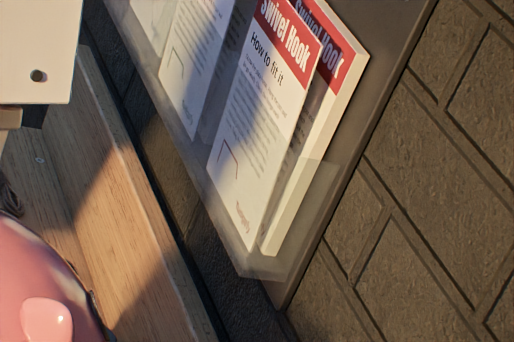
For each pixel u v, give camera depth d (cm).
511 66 61.3
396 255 67.6
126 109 108.4
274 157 74.4
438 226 64.6
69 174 110.2
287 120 73.1
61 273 55.7
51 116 117.6
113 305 95.9
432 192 65.5
